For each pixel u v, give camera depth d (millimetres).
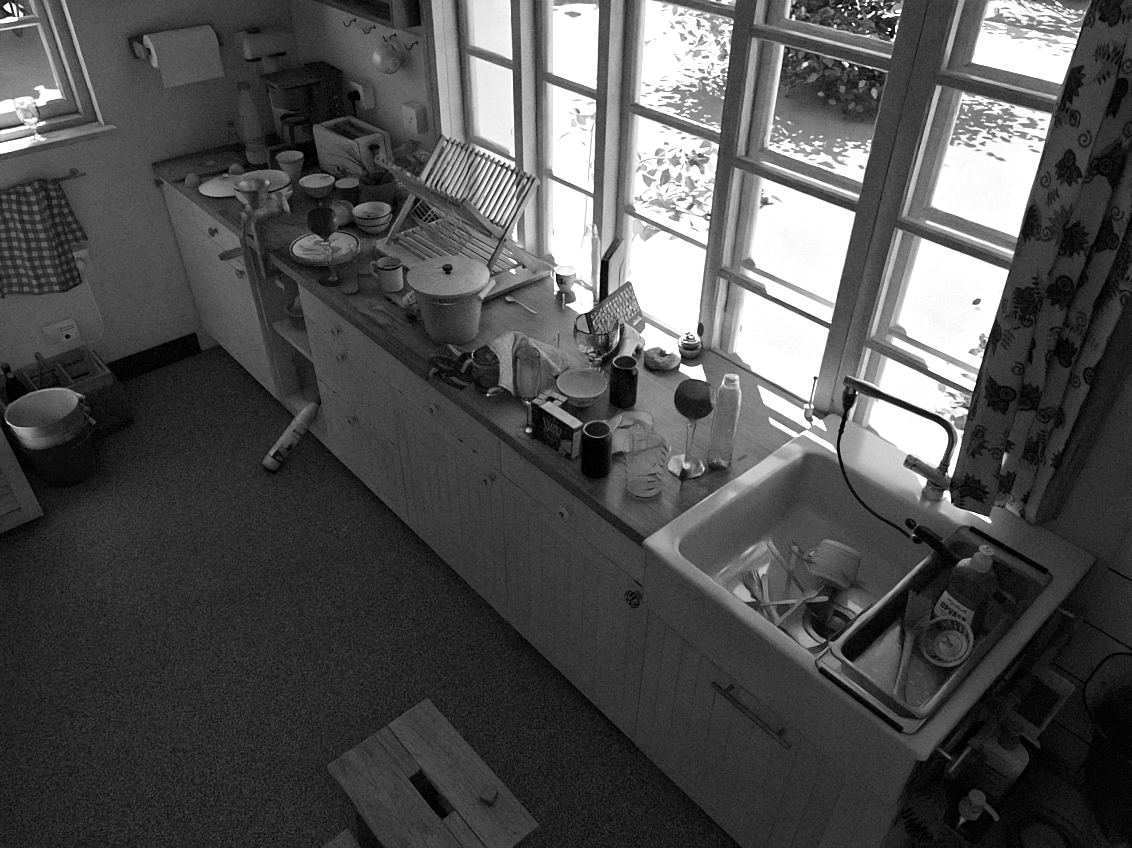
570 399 1995
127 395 3474
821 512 1972
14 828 2077
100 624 2566
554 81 2420
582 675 2225
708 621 1624
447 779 1664
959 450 1691
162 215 3352
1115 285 1410
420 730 1747
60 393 3016
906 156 1639
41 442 2879
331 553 2806
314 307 2597
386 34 2850
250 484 3063
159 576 2718
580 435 1879
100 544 2824
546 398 1983
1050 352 1530
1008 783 1558
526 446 1938
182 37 2988
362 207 2786
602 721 2331
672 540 1692
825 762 1585
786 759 1676
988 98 1490
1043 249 1438
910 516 1791
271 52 3158
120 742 2262
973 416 1675
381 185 2802
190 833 2075
